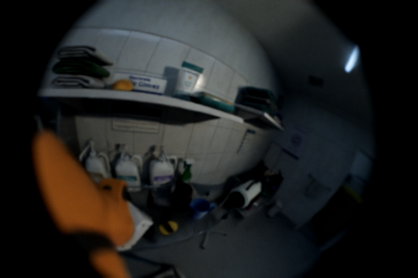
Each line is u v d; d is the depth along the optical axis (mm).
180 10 210
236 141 1025
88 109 232
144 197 461
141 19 156
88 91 93
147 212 370
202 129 730
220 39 456
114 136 398
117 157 445
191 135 702
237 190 508
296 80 873
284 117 1495
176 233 313
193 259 432
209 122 737
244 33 490
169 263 312
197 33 369
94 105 253
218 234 865
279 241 575
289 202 1099
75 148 185
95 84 138
